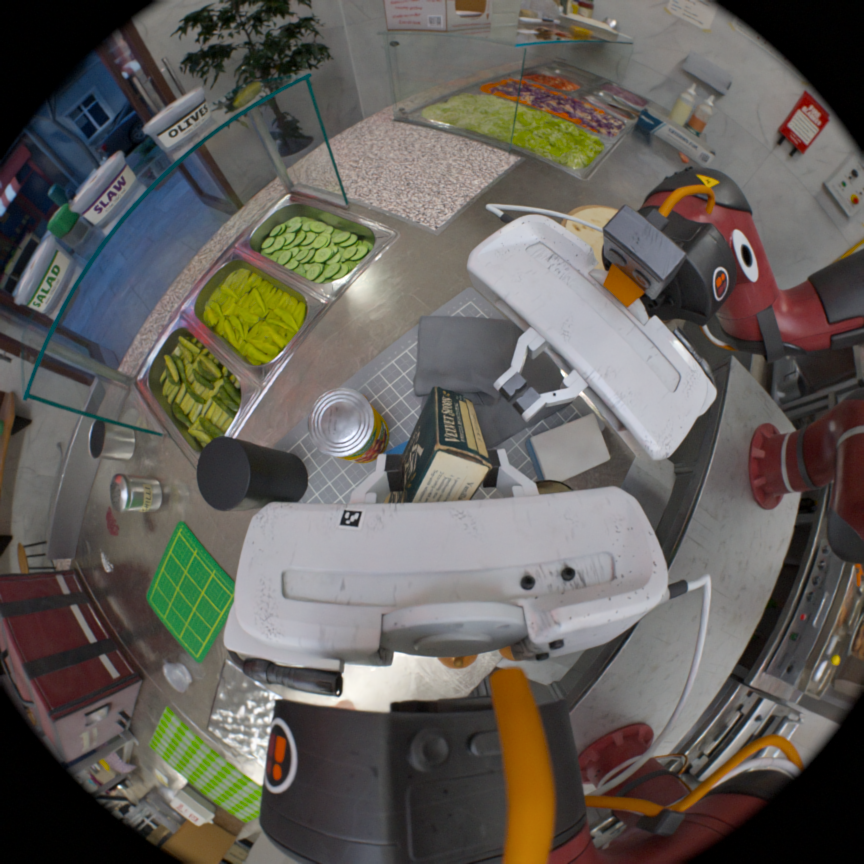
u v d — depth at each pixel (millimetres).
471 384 403
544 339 201
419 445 197
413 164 552
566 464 381
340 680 96
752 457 454
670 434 165
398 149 569
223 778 280
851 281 71
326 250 533
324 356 461
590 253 180
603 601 92
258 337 504
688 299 160
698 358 173
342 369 456
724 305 198
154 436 447
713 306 141
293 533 133
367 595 112
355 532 135
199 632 373
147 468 436
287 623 97
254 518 139
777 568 402
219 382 497
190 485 428
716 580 419
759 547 421
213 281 521
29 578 216
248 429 443
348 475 423
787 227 701
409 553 126
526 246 202
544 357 437
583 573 114
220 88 823
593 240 476
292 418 444
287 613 101
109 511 364
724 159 733
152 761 255
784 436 393
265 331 506
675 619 411
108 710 199
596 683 397
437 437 169
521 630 103
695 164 594
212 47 437
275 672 89
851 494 144
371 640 95
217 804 240
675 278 156
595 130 602
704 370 171
